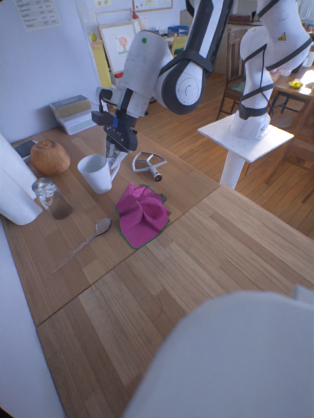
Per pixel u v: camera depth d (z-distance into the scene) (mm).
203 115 2835
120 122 477
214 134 901
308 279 392
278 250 437
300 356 88
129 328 346
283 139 857
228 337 94
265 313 101
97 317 359
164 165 655
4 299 325
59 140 790
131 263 429
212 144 2320
